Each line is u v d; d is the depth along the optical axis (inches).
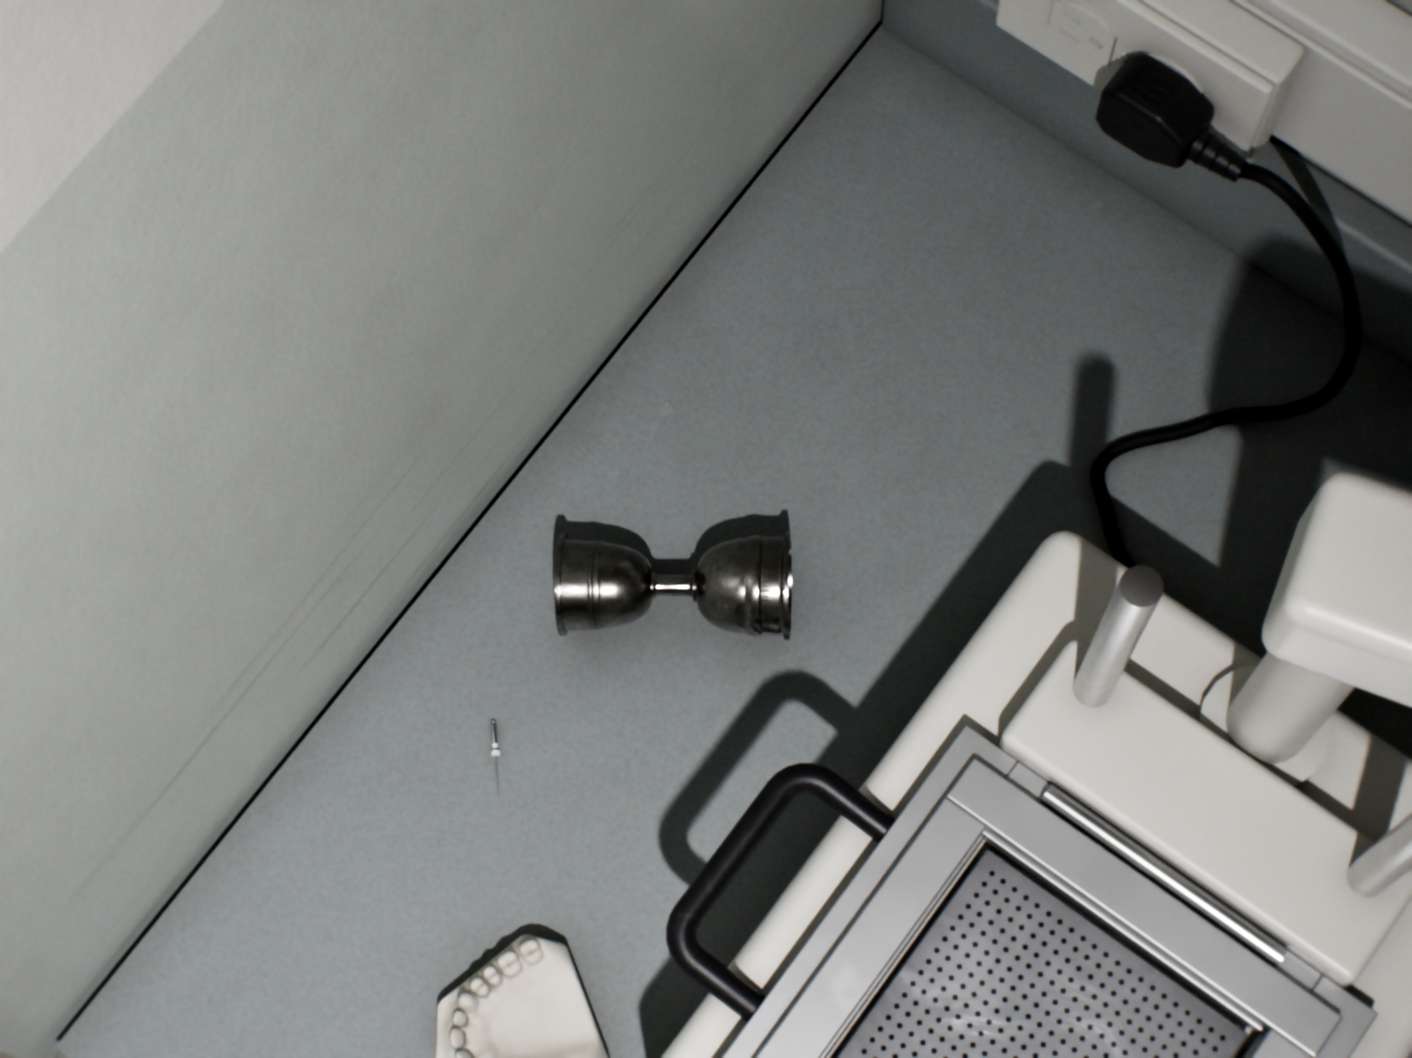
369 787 41.61
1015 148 44.83
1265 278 43.96
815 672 42.01
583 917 40.87
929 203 44.55
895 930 35.58
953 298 43.99
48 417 27.77
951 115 45.06
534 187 36.25
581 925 40.83
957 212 44.48
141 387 29.29
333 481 36.46
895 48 45.49
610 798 41.46
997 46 43.38
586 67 35.17
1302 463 42.91
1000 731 37.28
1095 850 35.86
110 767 35.72
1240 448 43.02
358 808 41.51
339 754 41.79
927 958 35.93
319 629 39.87
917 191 44.63
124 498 30.72
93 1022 40.56
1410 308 41.74
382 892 41.08
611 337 43.79
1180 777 36.00
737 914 40.82
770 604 40.72
